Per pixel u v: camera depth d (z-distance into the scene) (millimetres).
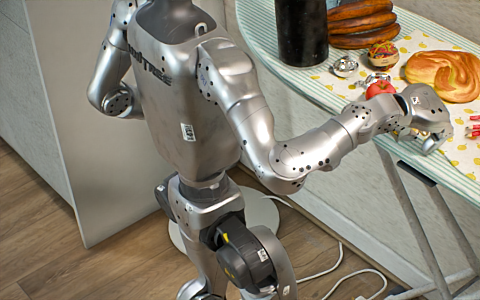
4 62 2692
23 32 2440
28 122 2759
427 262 2001
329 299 2619
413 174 1716
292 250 2778
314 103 1838
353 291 2633
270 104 2798
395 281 2633
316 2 1806
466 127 1690
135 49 1633
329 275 2688
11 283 2768
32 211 3010
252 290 1858
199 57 1532
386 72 1861
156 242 2853
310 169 1433
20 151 2972
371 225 2658
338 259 2733
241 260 1772
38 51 2419
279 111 2775
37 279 2773
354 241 2741
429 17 2067
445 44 1923
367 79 1828
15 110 2814
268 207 2900
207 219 1783
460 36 1945
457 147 1667
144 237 2874
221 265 1826
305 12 1809
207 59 1499
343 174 2654
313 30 1839
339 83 1846
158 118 1690
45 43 2421
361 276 2674
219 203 1786
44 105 2566
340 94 1817
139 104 1852
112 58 1735
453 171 1620
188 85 1552
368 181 2569
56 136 2595
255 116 1459
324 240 2798
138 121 2748
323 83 1850
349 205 2704
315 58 1879
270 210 2890
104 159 2733
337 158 1456
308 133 1460
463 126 1712
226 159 1722
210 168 1712
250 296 1876
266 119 1461
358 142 1503
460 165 1627
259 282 1854
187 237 2028
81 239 2890
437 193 2028
